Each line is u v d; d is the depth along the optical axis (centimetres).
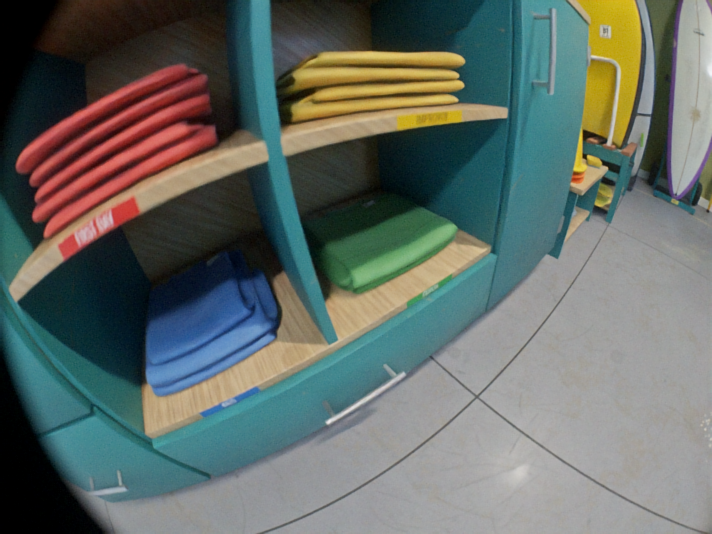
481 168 49.3
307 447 42.0
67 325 9.1
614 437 37.2
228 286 34.8
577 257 97.8
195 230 48.0
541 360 60.6
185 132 16.9
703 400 32.8
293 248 25.1
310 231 53.6
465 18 36.3
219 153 17.9
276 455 38.7
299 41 46.0
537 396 51.9
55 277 8.8
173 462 17.5
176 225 43.9
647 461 27.9
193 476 20.4
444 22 39.8
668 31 108.7
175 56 28.6
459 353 65.1
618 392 47.2
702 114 104.7
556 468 35.3
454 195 58.0
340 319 38.8
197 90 17.0
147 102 12.8
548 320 72.1
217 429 22.7
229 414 24.2
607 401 46.1
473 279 51.4
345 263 43.4
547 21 33.8
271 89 17.2
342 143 66.7
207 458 22.2
